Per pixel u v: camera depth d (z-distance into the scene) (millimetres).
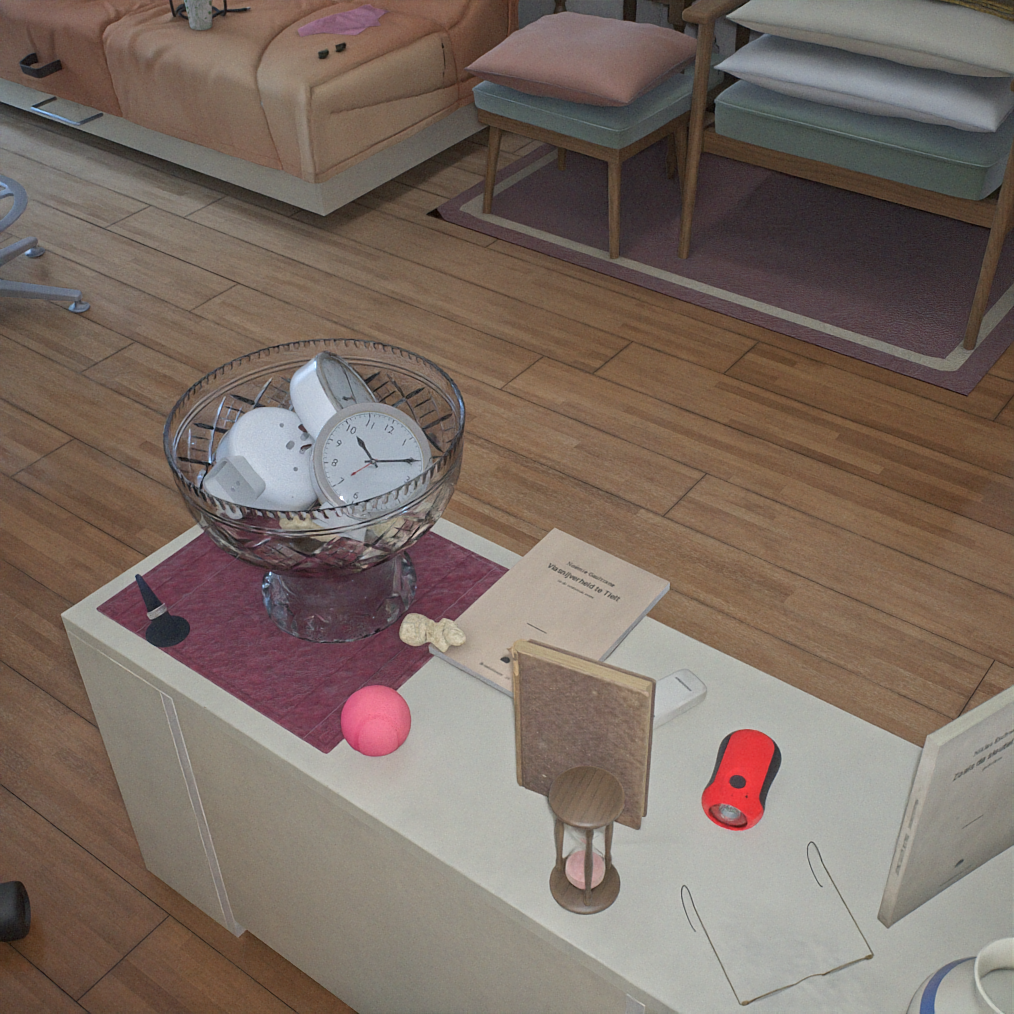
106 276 3042
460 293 2937
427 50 3161
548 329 2807
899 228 3108
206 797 1479
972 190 2525
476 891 1179
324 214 3148
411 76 3142
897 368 2647
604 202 3255
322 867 1377
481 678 1352
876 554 2216
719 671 1362
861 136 2601
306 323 2854
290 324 2852
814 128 2650
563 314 2854
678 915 1138
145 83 3212
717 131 2810
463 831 1213
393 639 1405
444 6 3257
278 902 1516
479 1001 1309
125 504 2377
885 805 1223
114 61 3246
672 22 3090
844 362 2677
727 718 1311
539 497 2360
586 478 2400
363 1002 1518
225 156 3263
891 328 2762
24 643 2104
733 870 1172
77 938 1681
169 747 1465
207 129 3162
